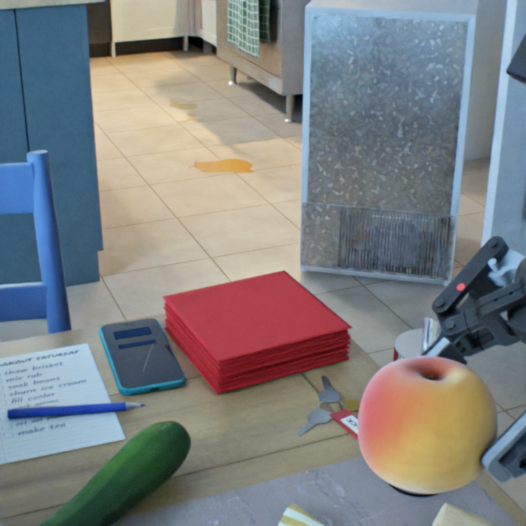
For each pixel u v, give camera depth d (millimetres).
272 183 3743
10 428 931
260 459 890
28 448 901
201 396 989
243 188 3690
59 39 2581
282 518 795
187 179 3782
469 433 452
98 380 1014
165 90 5063
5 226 2738
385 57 2625
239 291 1117
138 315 2729
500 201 2692
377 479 860
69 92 2653
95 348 1079
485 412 458
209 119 4560
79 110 2686
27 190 1139
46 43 2572
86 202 2808
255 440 918
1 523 804
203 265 3042
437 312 533
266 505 827
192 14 5838
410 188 2770
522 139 2639
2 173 1125
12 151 2657
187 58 5771
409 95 2654
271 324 1043
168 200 3569
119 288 2888
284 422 946
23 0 2472
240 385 997
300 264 2962
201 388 1003
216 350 991
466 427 451
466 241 3226
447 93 2626
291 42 4303
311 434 928
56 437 918
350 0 2715
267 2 4329
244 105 4792
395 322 2696
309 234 2909
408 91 2650
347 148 2764
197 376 1026
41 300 1180
